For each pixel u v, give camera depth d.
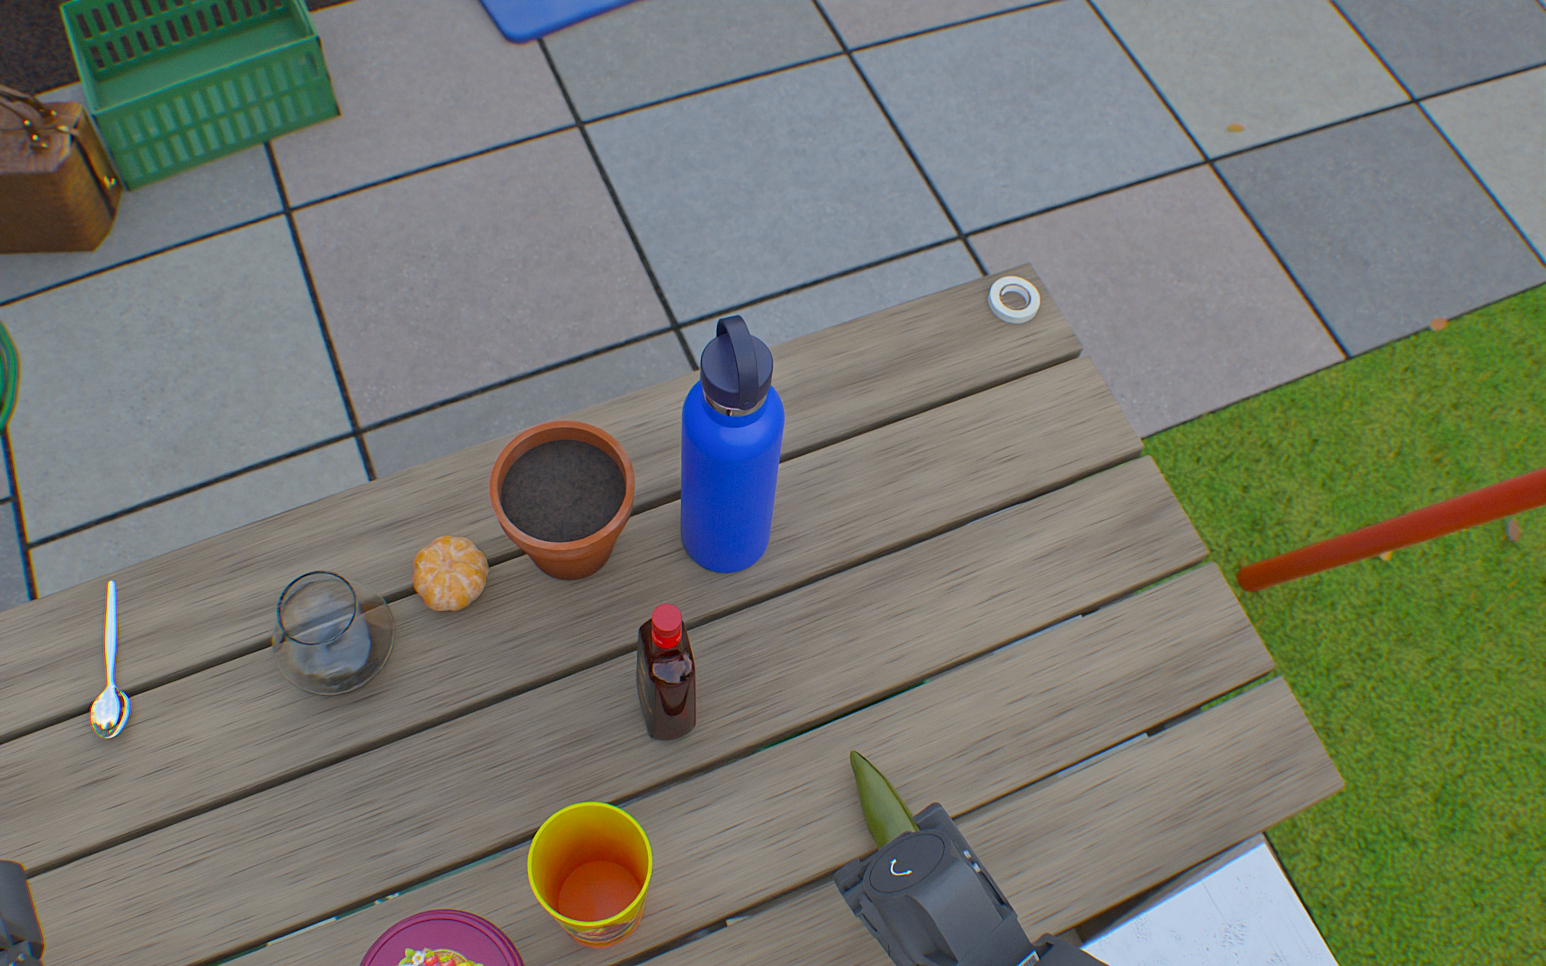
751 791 1.038
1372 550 1.815
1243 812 1.059
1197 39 2.694
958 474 1.182
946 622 1.116
